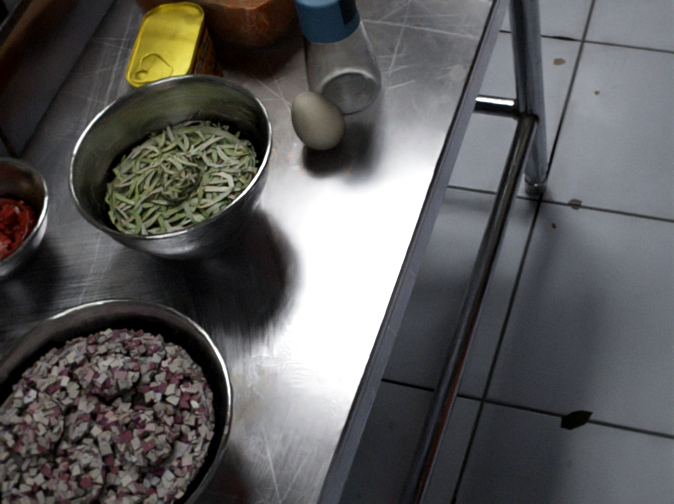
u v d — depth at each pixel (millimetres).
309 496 787
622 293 1522
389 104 990
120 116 924
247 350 867
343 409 823
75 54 1094
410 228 908
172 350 806
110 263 941
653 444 1386
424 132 964
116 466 755
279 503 787
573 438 1412
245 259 918
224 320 887
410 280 915
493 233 1392
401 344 1538
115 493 748
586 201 1622
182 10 991
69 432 778
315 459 803
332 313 873
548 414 1439
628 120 1697
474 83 1016
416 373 1507
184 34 971
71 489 736
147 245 844
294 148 980
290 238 923
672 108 1696
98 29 1122
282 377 847
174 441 760
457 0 1054
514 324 1525
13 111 1014
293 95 1017
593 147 1678
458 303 1560
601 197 1622
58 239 967
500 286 1564
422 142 958
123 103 920
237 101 912
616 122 1698
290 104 1011
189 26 976
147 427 750
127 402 787
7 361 814
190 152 902
